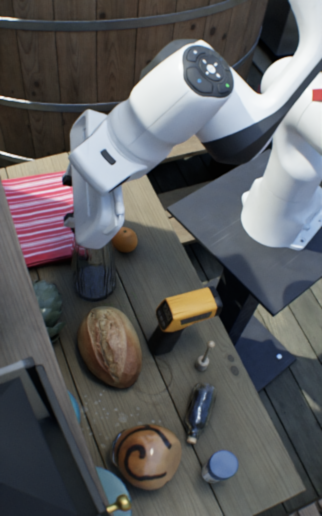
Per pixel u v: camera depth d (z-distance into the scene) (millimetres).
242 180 1167
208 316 771
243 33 1869
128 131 557
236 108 588
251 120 595
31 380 307
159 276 947
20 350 447
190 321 763
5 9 1429
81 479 380
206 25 1657
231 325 1444
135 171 583
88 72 1654
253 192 1059
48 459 254
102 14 1462
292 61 599
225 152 616
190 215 1097
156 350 846
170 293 930
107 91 1743
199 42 584
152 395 822
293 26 2510
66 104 1767
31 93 1728
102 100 1774
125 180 589
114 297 915
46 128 1878
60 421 273
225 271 1300
